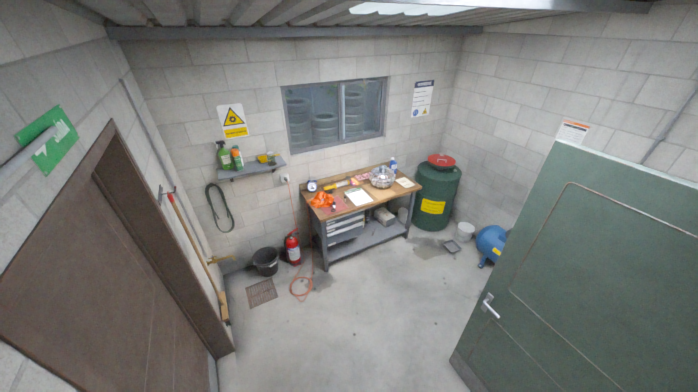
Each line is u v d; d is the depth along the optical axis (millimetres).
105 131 1039
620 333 1058
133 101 1506
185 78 1930
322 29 2004
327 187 2908
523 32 2432
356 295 2824
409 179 3161
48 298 751
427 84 3055
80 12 1162
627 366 1066
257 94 2223
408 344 2404
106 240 1145
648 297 950
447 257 3290
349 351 2348
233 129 2271
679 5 1634
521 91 2587
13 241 499
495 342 1710
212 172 2372
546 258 1256
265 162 2471
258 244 3047
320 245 3199
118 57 1558
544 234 1235
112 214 1267
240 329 2502
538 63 2393
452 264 3196
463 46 3007
